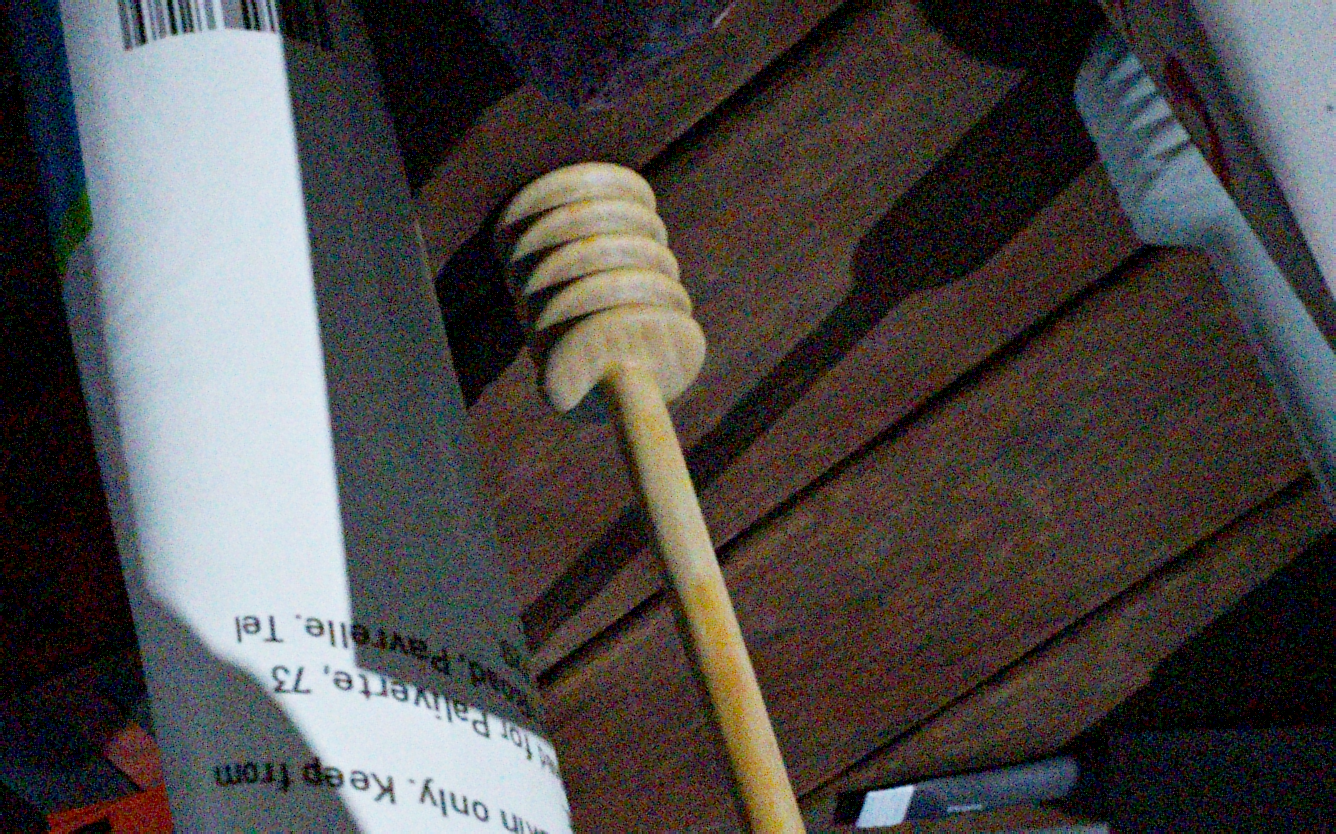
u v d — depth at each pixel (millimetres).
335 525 234
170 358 239
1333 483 319
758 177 363
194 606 226
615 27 287
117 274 247
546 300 348
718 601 325
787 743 486
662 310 340
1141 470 440
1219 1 172
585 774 480
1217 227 338
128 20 261
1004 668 488
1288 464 448
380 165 263
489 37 323
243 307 243
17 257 344
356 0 279
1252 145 167
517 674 245
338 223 253
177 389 238
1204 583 473
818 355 397
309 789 220
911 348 400
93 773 365
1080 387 418
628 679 457
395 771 226
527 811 237
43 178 265
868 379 404
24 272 347
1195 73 172
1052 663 484
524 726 242
